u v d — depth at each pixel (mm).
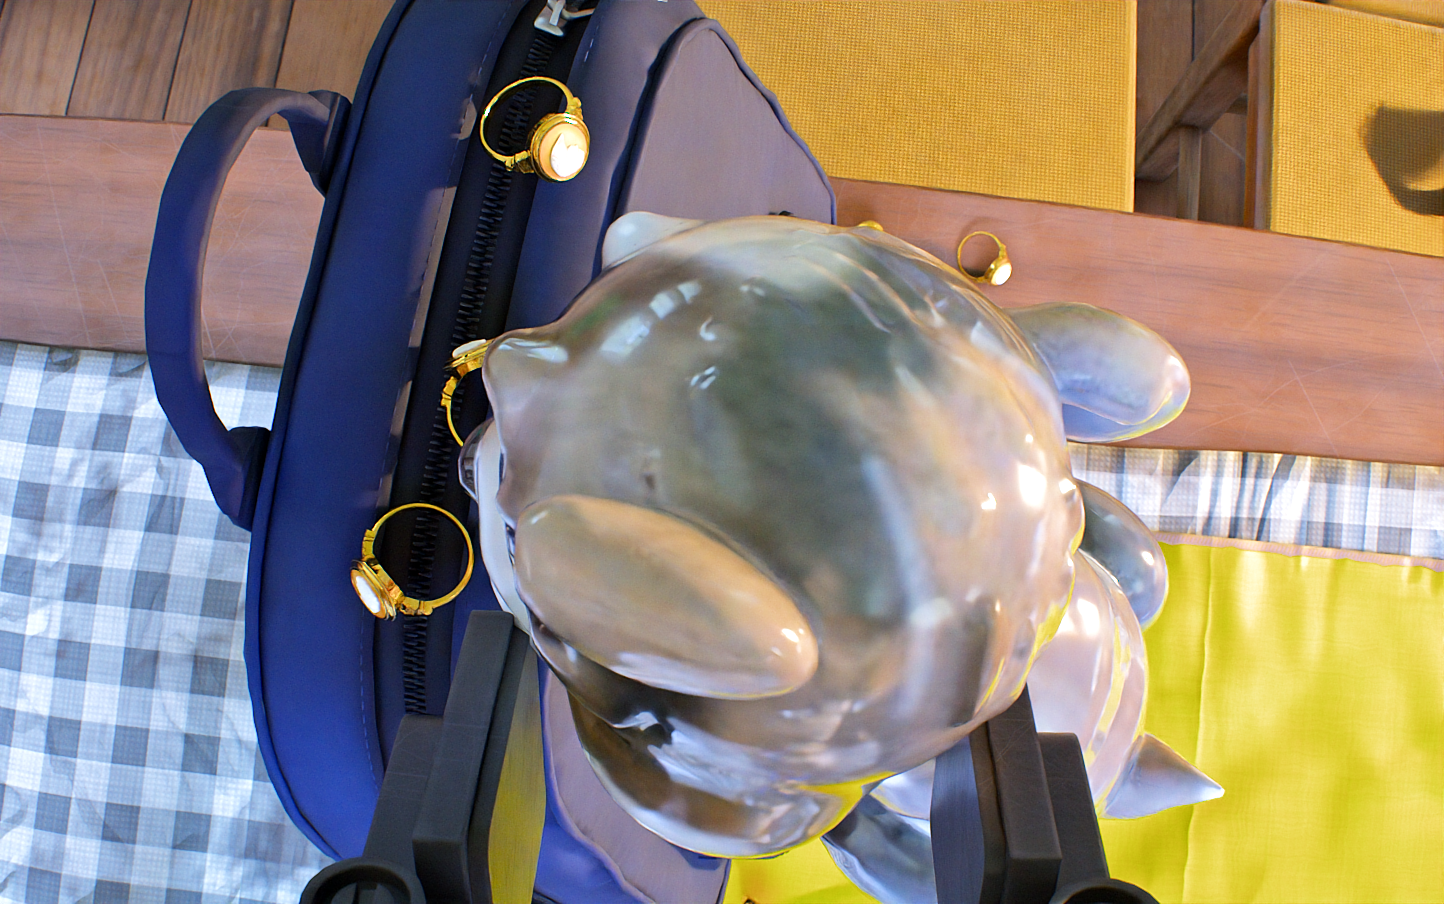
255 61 1455
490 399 147
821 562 128
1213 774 571
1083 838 159
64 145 631
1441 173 926
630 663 121
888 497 130
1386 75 939
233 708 586
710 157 352
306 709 286
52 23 1471
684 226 153
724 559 121
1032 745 160
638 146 296
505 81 298
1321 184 926
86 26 1469
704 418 131
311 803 308
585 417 137
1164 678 578
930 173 933
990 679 138
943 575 132
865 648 131
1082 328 155
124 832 578
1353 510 588
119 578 596
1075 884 146
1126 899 146
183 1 1469
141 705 587
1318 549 585
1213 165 1411
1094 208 616
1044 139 935
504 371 145
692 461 131
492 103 291
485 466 172
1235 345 602
